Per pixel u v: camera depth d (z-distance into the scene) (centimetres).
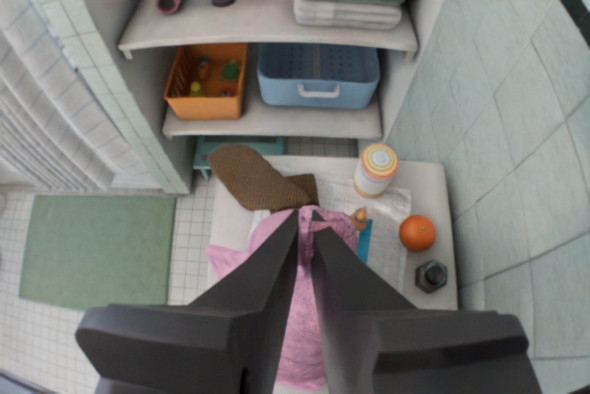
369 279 8.3
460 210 51.5
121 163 114.4
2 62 59.4
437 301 45.3
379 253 47.9
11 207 137.0
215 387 5.3
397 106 90.0
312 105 104.2
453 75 53.1
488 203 42.7
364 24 68.4
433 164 53.4
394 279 46.5
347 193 51.1
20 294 120.6
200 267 130.2
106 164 119.2
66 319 119.1
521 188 34.8
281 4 73.0
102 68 71.0
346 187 51.5
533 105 31.7
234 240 48.4
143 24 71.1
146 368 5.1
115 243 131.9
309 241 10.8
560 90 26.6
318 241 10.2
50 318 118.6
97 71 71.7
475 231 46.1
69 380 109.0
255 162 52.3
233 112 100.7
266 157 53.3
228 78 109.1
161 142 106.3
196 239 134.3
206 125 104.6
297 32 69.2
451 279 46.5
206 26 70.1
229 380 5.1
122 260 129.4
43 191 140.6
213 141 135.3
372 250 48.0
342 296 7.6
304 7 64.8
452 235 49.4
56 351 113.3
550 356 25.5
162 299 124.3
